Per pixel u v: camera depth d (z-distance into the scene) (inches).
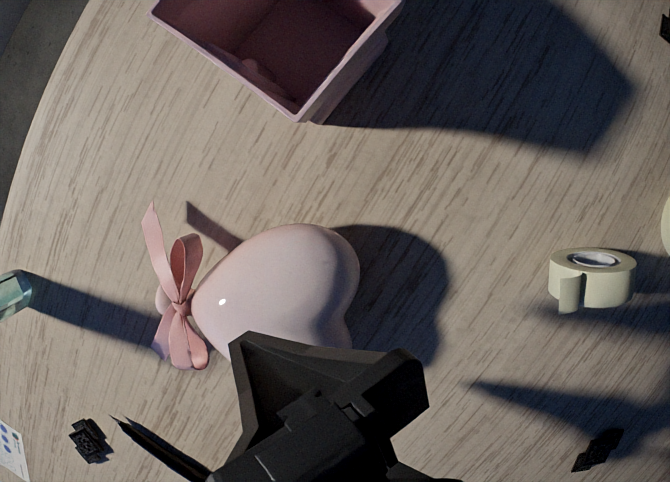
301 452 2.69
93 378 11.34
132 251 10.31
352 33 8.43
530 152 9.23
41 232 10.36
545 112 8.98
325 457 2.66
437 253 9.90
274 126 9.44
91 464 12.32
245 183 9.77
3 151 47.87
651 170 9.05
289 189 9.75
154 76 9.27
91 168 9.87
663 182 9.09
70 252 10.44
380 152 9.46
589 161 9.16
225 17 6.95
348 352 4.98
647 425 10.84
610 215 9.42
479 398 10.73
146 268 10.39
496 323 10.22
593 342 10.22
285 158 9.60
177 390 11.18
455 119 9.18
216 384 11.04
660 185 9.11
